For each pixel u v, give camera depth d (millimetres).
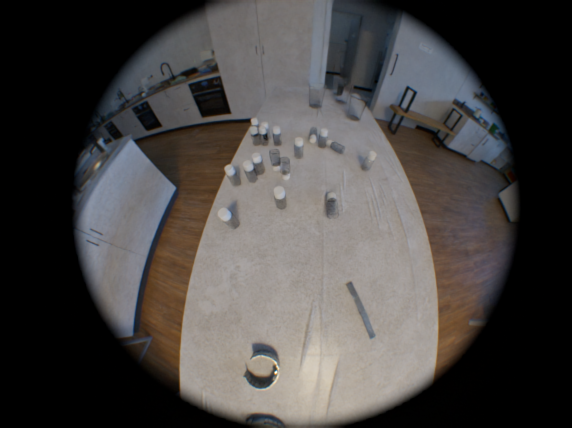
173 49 1151
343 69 3532
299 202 454
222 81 1437
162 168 1620
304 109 797
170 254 1043
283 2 631
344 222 420
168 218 1227
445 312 754
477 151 1676
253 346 251
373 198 463
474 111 1395
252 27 869
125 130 1808
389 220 422
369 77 2947
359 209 443
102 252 485
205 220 1229
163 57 1207
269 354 231
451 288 857
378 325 272
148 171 918
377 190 482
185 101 1626
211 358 221
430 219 1246
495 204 1378
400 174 528
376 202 455
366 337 259
